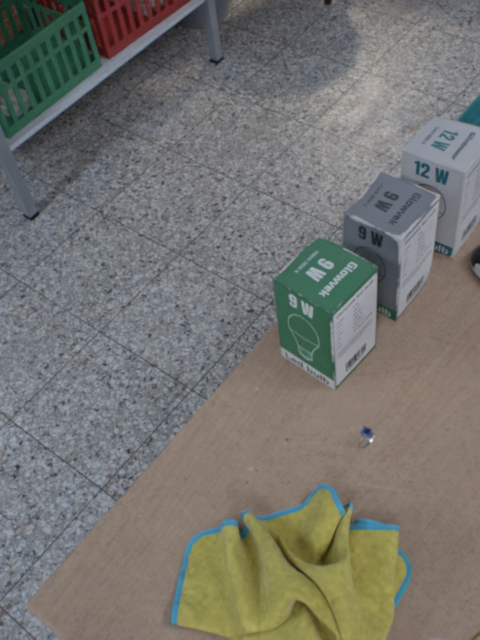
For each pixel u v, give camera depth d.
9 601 1.543
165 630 0.614
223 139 2.325
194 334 1.897
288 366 0.753
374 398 0.721
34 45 1.980
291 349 0.735
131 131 2.394
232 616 0.599
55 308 1.994
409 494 0.661
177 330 1.910
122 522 0.673
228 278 1.994
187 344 1.881
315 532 0.628
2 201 2.262
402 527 0.645
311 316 0.664
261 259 2.021
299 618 0.572
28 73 2.005
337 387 0.731
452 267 0.805
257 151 2.277
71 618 0.627
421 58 2.464
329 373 0.713
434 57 2.461
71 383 1.847
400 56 2.482
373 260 0.725
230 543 0.610
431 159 0.733
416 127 2.269
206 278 2.002
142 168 2.285
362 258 0.670
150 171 2.273
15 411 1.816
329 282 0.658
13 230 2.184
